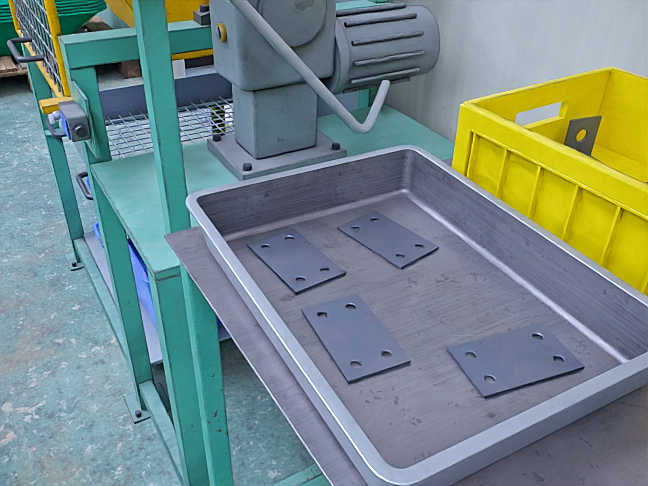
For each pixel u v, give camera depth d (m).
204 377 0.784
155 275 0.815
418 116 1.406
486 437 0.399
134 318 1.278
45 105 1.003
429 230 0.710
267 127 1.020
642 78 0.812
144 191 0.988
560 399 0.428
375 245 0.676
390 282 0.627
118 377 1.509
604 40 0.954
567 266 0.581
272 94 0.994
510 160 0.697
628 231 0.595
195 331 0.740
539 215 0.684
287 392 0.506
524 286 0.625
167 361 0.910
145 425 1.391
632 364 0.457
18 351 1.575
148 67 0.715
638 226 0.584
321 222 0.719
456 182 0.699
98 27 3.571
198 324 0.735
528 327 0.570
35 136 2.643
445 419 0.483
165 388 1.483
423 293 0.614
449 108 1.307
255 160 1.044
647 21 0.887
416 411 0.489
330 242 0.685
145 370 1.363
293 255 0.657
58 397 1.452
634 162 0.849
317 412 0.490
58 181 1.729
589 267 0.560
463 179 0.694
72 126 0.933
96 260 1.738
